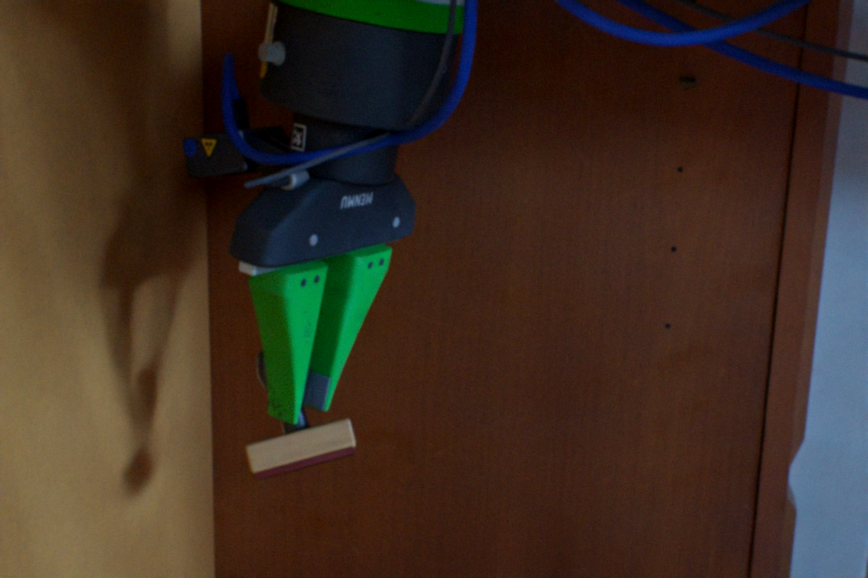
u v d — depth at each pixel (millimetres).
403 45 671
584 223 841
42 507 680
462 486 906
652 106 813
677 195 825
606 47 809
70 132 679
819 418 886
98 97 709
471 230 855
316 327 773
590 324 858
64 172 676
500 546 913
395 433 904
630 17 801
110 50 719
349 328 770
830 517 903
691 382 857
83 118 693
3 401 631
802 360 836
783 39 655
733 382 852
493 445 893
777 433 849
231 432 926
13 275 631
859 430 883
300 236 688
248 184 660
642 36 613
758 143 808
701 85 805
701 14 794
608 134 823
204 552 933
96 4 699
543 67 819
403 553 928
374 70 670
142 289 786
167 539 859
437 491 910
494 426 889
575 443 882
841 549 908
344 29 664
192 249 864
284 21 681
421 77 683
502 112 831
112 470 763
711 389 856
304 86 677
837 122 800
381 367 892
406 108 684
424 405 894
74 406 707
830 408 883
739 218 822
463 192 849
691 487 876
